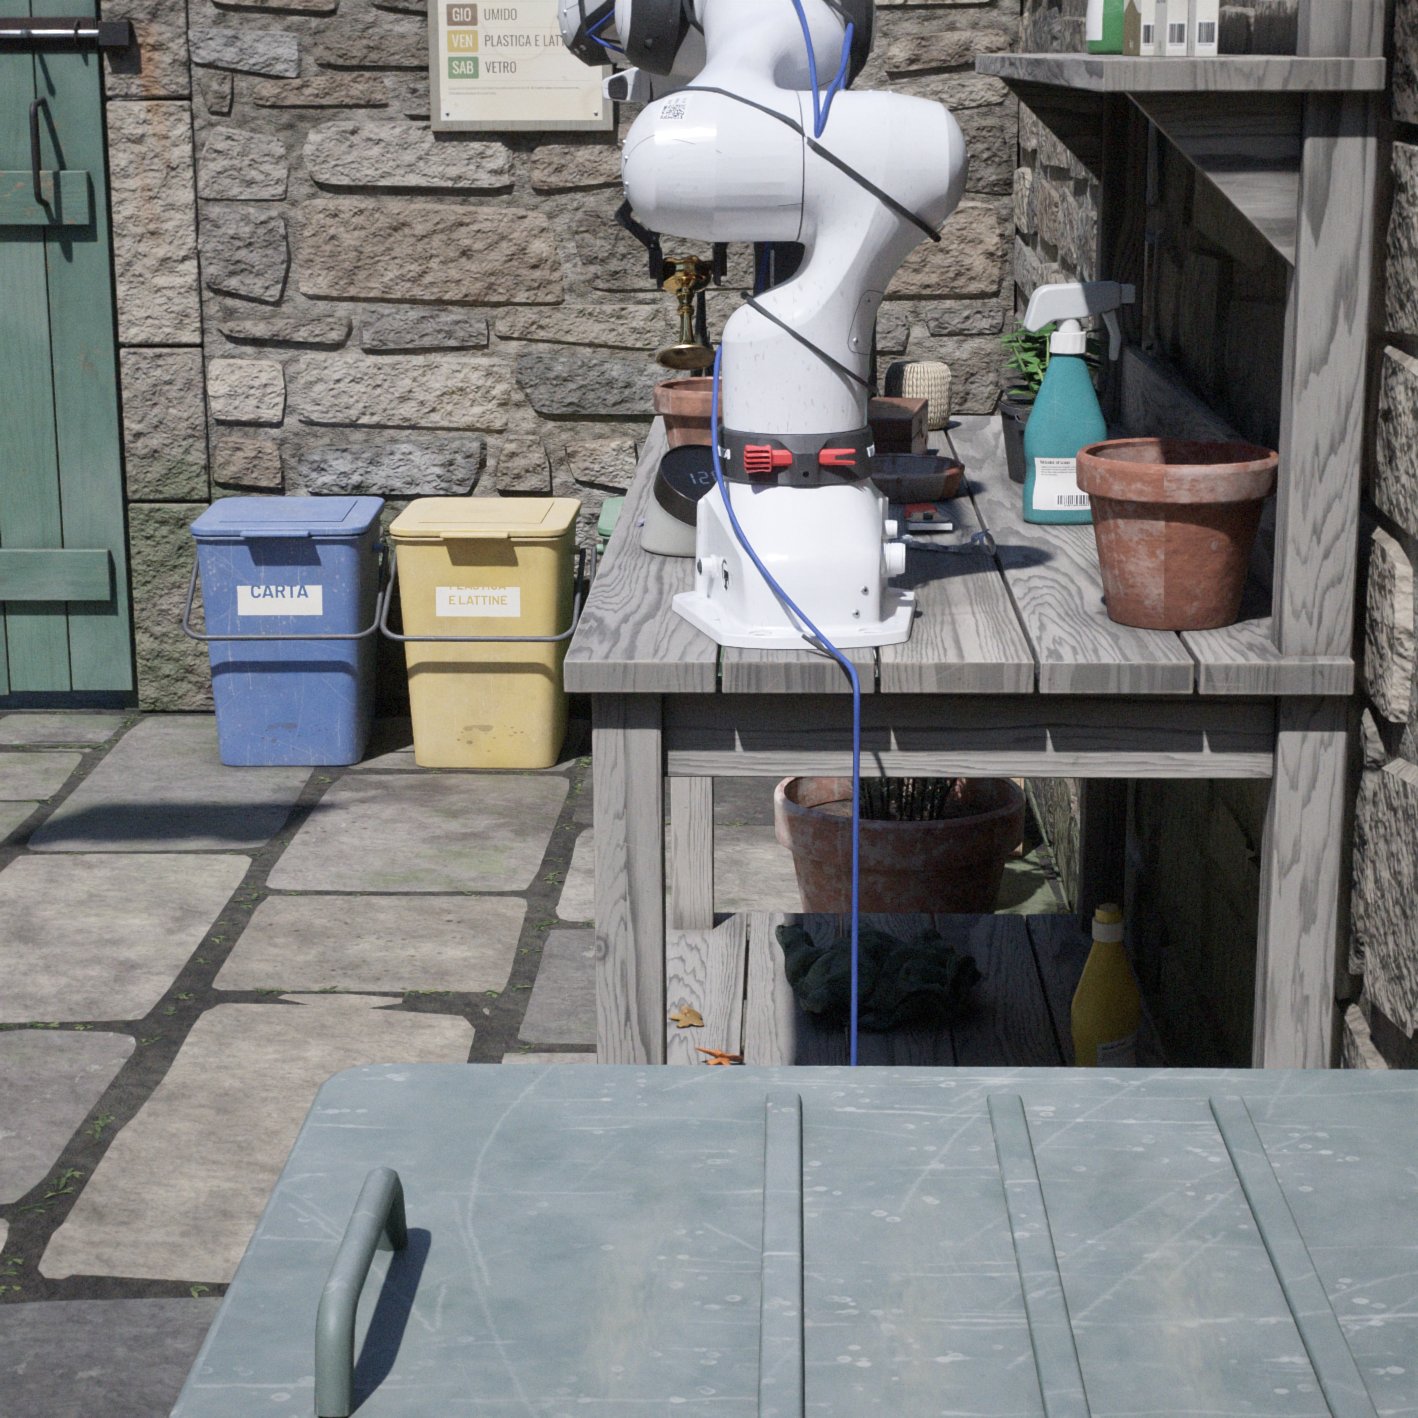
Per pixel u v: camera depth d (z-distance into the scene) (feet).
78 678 17.650
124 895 13.868
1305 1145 3.920
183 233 16.959
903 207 6.566
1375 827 6.324
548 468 17.236
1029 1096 4.107
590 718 17.503
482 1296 3.457
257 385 17.167
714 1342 3.332
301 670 16.174
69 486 17.360
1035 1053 9.456
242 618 16.083
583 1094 4.123
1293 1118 4.019
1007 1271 3.521
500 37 16.581
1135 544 6.585
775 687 6.350
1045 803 14.768
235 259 16.985
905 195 6.560
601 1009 6.616
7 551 17.396
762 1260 3.530
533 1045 11.769
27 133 16.855
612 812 6.500
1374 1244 3.596
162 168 16.871
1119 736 6.461
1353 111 6.074
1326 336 6.191
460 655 16.083
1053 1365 3.235
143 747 16.811
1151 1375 3.244
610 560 7.583
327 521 16.093
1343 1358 3.249
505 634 16.035
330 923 13.414
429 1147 3.927
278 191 16.906
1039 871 14.213
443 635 16.054
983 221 16.807
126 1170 10.475
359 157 16.815
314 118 16.810
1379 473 6.380
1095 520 6.696
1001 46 16.553
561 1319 3.394
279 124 16.825
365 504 16.703
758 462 6.613
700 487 7.560
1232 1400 3.184
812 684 6.346
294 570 16.003
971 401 17.069
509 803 15.523
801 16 6.712
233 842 14.797
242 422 17.260
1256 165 6.156
